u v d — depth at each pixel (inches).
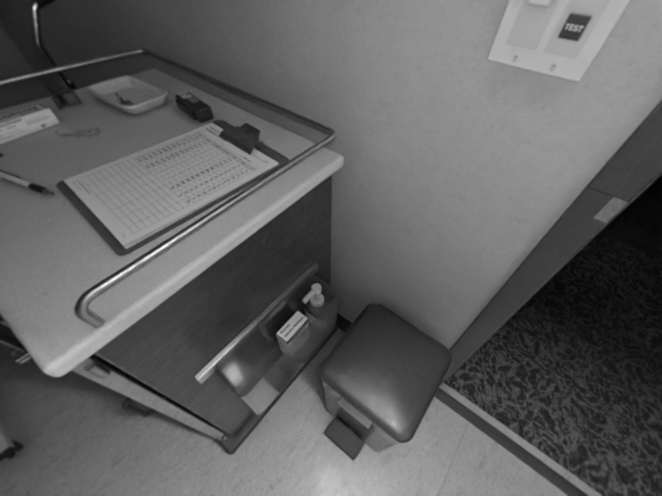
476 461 41.00
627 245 68.17
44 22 50.20
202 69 31.98
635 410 46.09
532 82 15.50
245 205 19.06
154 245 16.72
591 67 13.90
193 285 17.81
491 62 16.04
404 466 40.32
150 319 16.42
